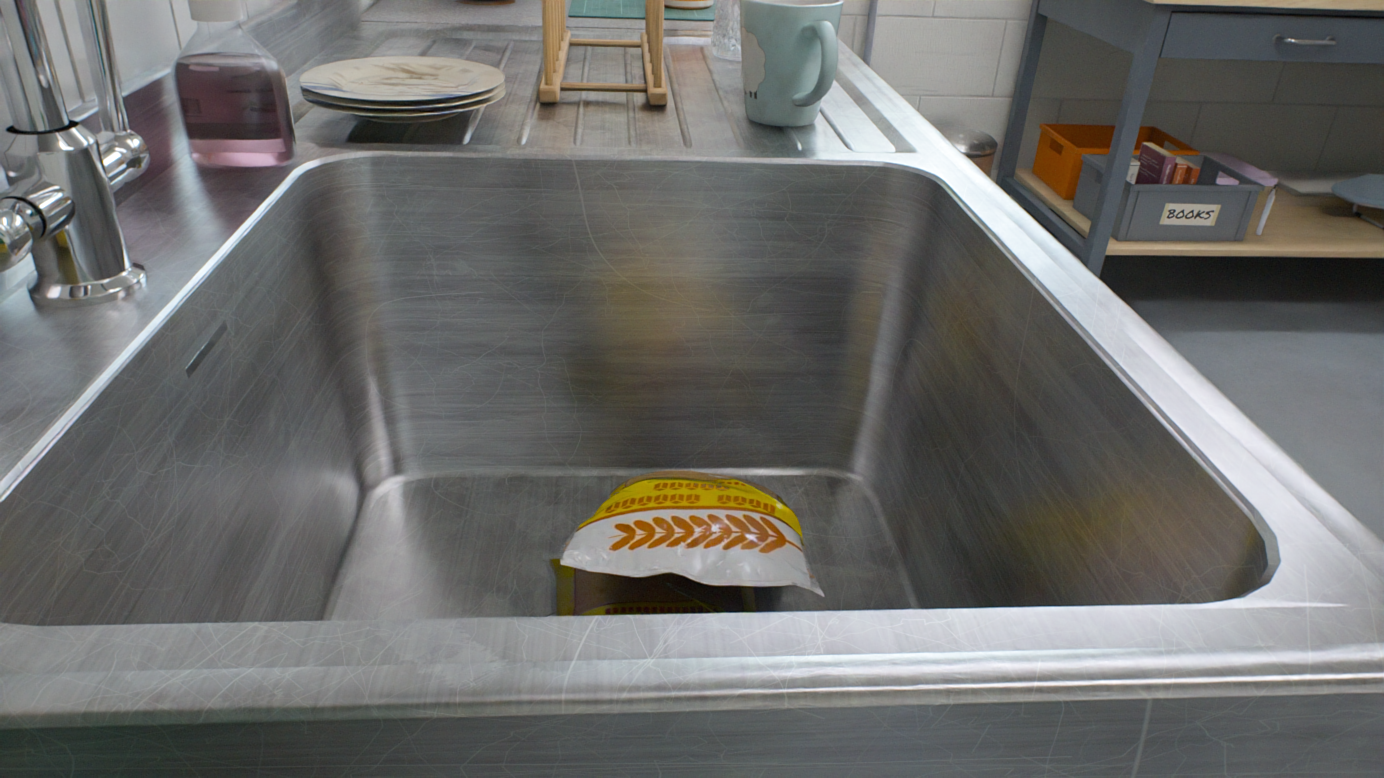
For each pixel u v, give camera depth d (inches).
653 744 10.99
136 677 10.72
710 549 23.69
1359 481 78.73
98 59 19.78
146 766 10.62
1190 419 16.58
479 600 27.96
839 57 43.14
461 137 30.50
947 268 27.17
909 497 29.69
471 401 32.18
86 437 15.78
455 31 45.20
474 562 29.39
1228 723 11.48
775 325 31.65
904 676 11.13
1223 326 103.77
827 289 31.19
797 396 32.94
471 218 29.30
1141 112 88.70
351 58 39.23
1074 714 11.22
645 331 31.43
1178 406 16.95
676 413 32.93
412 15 48.21
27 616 14.10
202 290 20.26
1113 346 18.92
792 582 22.81
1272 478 15.09
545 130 31.81
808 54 31.65
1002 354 23.30
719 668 11.13
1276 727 11.58
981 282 24.73
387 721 10.52
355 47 41.02
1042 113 117.42
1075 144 115.41
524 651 11.33
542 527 30.99
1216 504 15.15
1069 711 11.18
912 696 10.96
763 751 11.18
